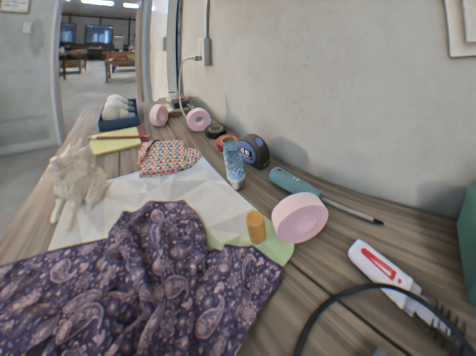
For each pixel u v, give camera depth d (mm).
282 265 87
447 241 75
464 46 133
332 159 232
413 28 181
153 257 70
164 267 58
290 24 314
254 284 67
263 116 346
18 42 584
